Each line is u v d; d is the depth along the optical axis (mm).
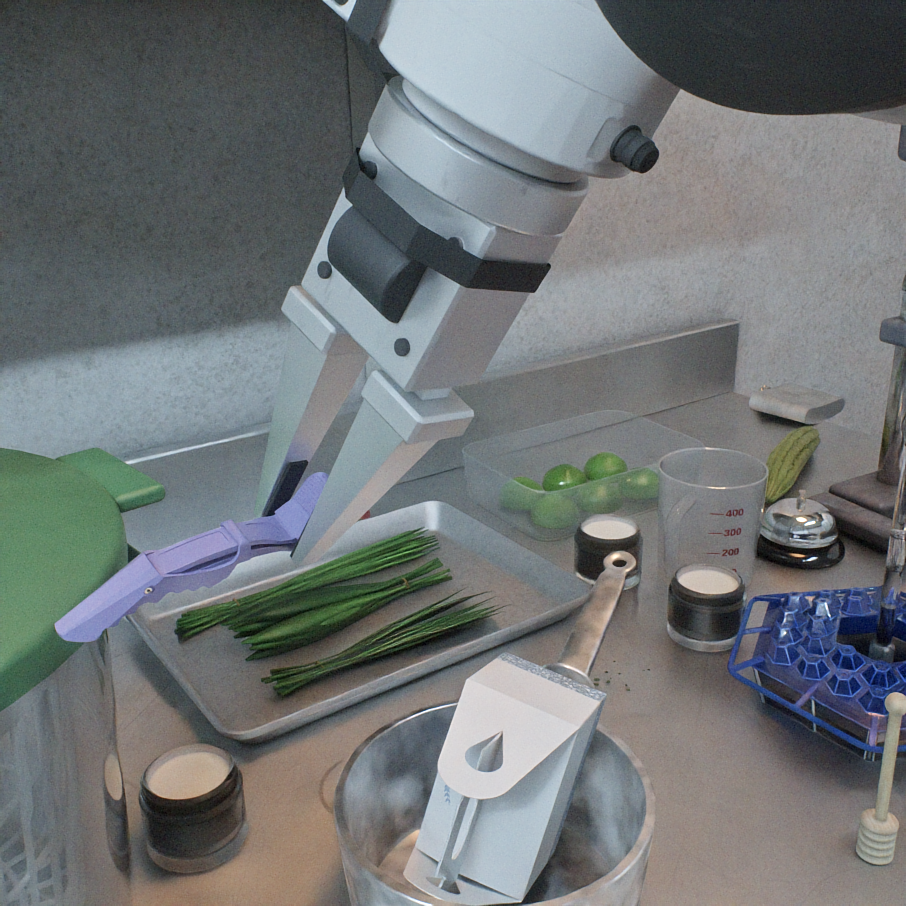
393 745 596
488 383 1151
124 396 948
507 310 340
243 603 872
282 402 391
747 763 677
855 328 1545
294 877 594
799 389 1315
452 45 274
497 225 304
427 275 322
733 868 592
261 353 1012
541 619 812
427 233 306
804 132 1353
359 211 325
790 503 946
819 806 638
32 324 885
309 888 586
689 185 1266
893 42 152
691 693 751
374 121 314
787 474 1060
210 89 909
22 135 837
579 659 654
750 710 730
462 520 989
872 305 1552
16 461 542
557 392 1214
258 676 785
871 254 1512
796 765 674
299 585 896
